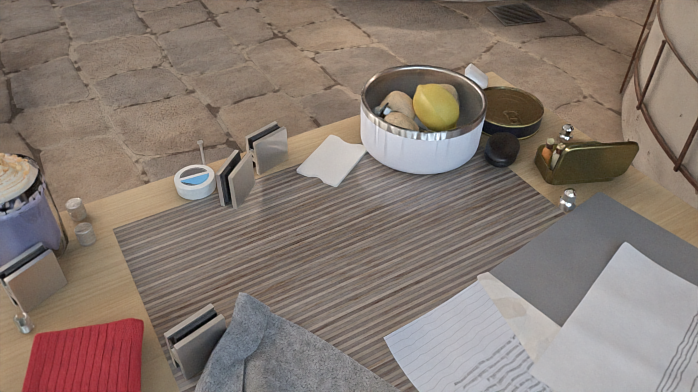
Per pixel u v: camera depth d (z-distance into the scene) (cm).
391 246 68.2
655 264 65.9
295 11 278.4
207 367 53.6
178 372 55.9
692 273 65.5
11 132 205.7
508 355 57.5
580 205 73.5
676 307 61.7
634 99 204.4
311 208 72.8
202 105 219.2
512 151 78.3
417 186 76.0
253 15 275.1
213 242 68.4
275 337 58.4
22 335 58.8
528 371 56.3
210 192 74.2
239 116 214.1
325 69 239.9
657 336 59.0
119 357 53.2
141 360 56.9
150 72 236.2
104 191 183.5
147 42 254.5
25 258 60.0
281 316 60.8
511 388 54.9
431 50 252.0
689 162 166.6
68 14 273.5
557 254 67.3
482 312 61.3
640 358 56.9
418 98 77.8
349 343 58.4
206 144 201.6
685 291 63.4
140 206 72.8
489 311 61.4
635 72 205.2
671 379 55.1
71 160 194.5
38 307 61.4
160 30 262.9
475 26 269.3
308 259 66.6
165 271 65.1
